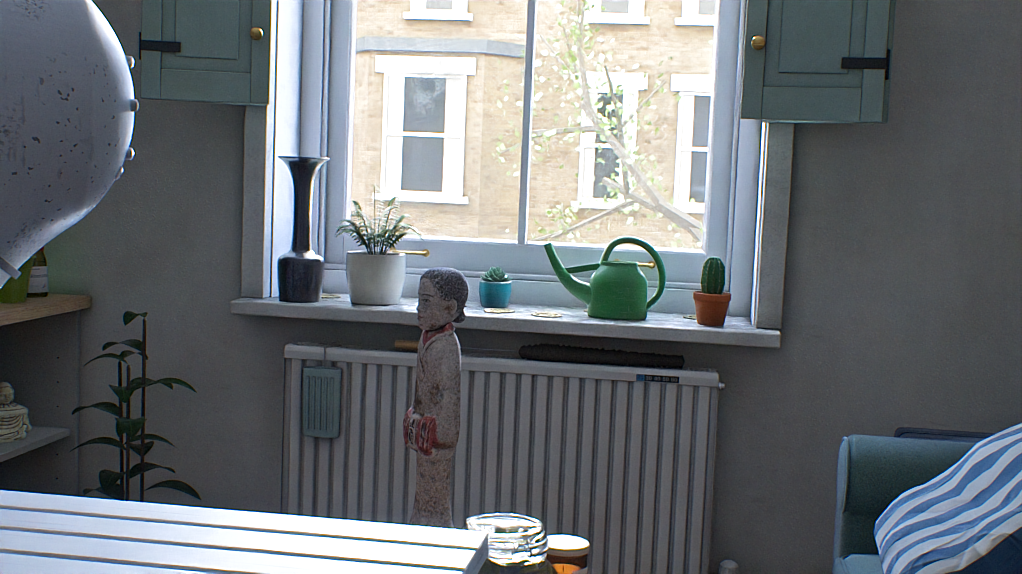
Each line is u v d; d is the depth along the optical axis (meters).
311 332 3.140
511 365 2.950
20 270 2.982
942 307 2.886
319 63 3.270
